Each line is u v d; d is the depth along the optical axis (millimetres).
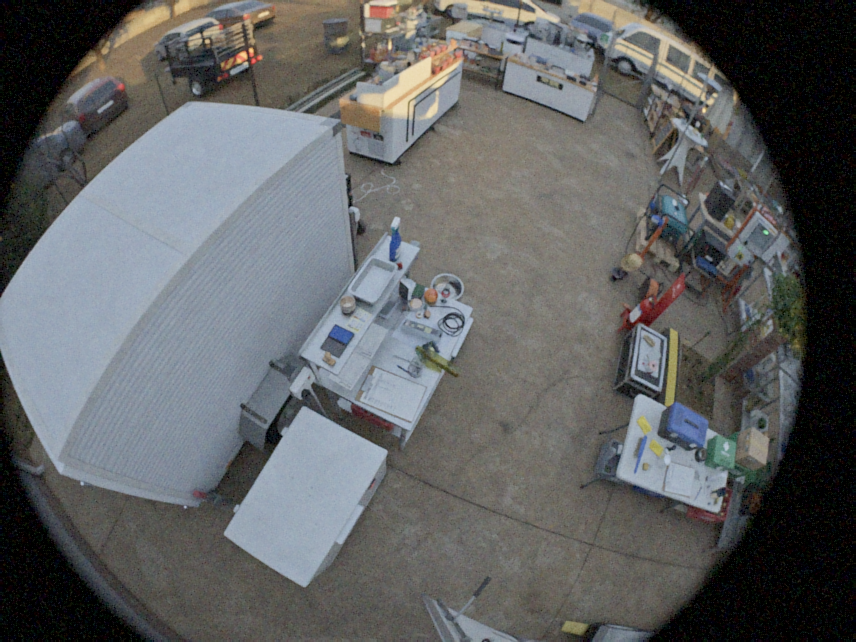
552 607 1983
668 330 3103
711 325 3299
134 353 1179
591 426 2763
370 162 4359
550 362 3063
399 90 3507
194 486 1913
